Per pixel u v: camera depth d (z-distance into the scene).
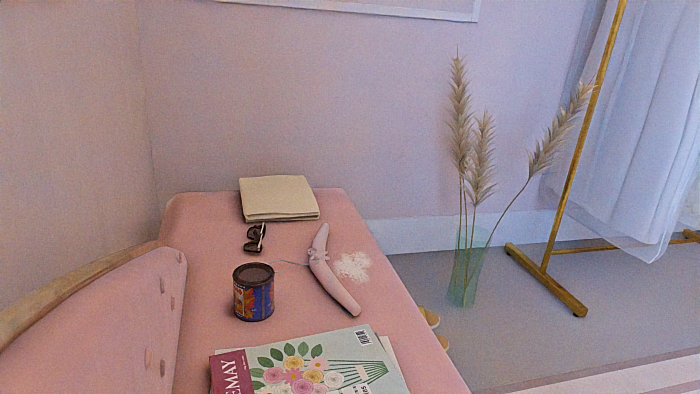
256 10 1.415
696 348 1.528
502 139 1.875
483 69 1.717
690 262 2.110
